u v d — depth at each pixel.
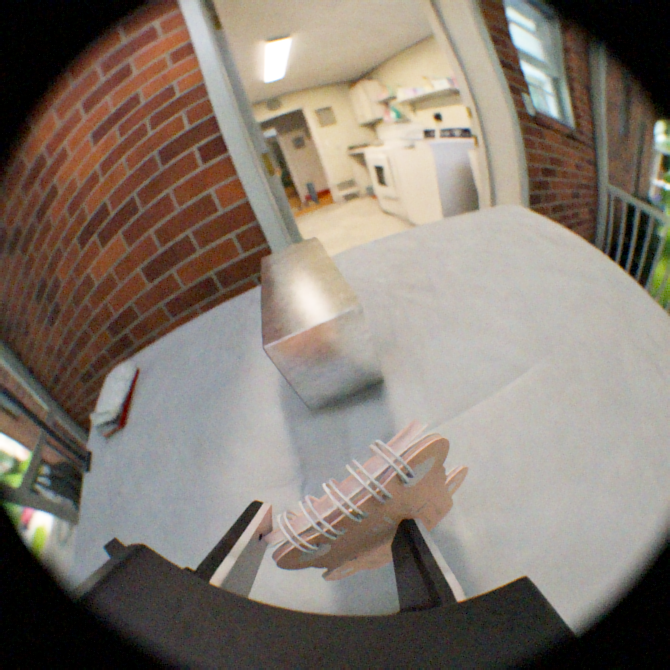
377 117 2.583
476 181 1.398
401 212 2.498
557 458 0.117
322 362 0.188
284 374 0.183
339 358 0.191
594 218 0.874
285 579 0.105
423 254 0.382
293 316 0.179
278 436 0.215
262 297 0.216
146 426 0.262
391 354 0.253
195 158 0.382
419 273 0.345
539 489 0.107
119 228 0.385
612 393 0.117
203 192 0.446
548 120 0.401
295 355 0.175
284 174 7.506
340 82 2.513
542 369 0.180
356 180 3.894
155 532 0.127
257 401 0.253
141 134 0.251
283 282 0.225
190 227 0.486
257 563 0.052
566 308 0.215
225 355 0.330
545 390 0.165
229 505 0.165
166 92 0.197
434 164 1.490
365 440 0.192
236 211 0.507
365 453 0.184
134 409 0.299
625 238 0.786
